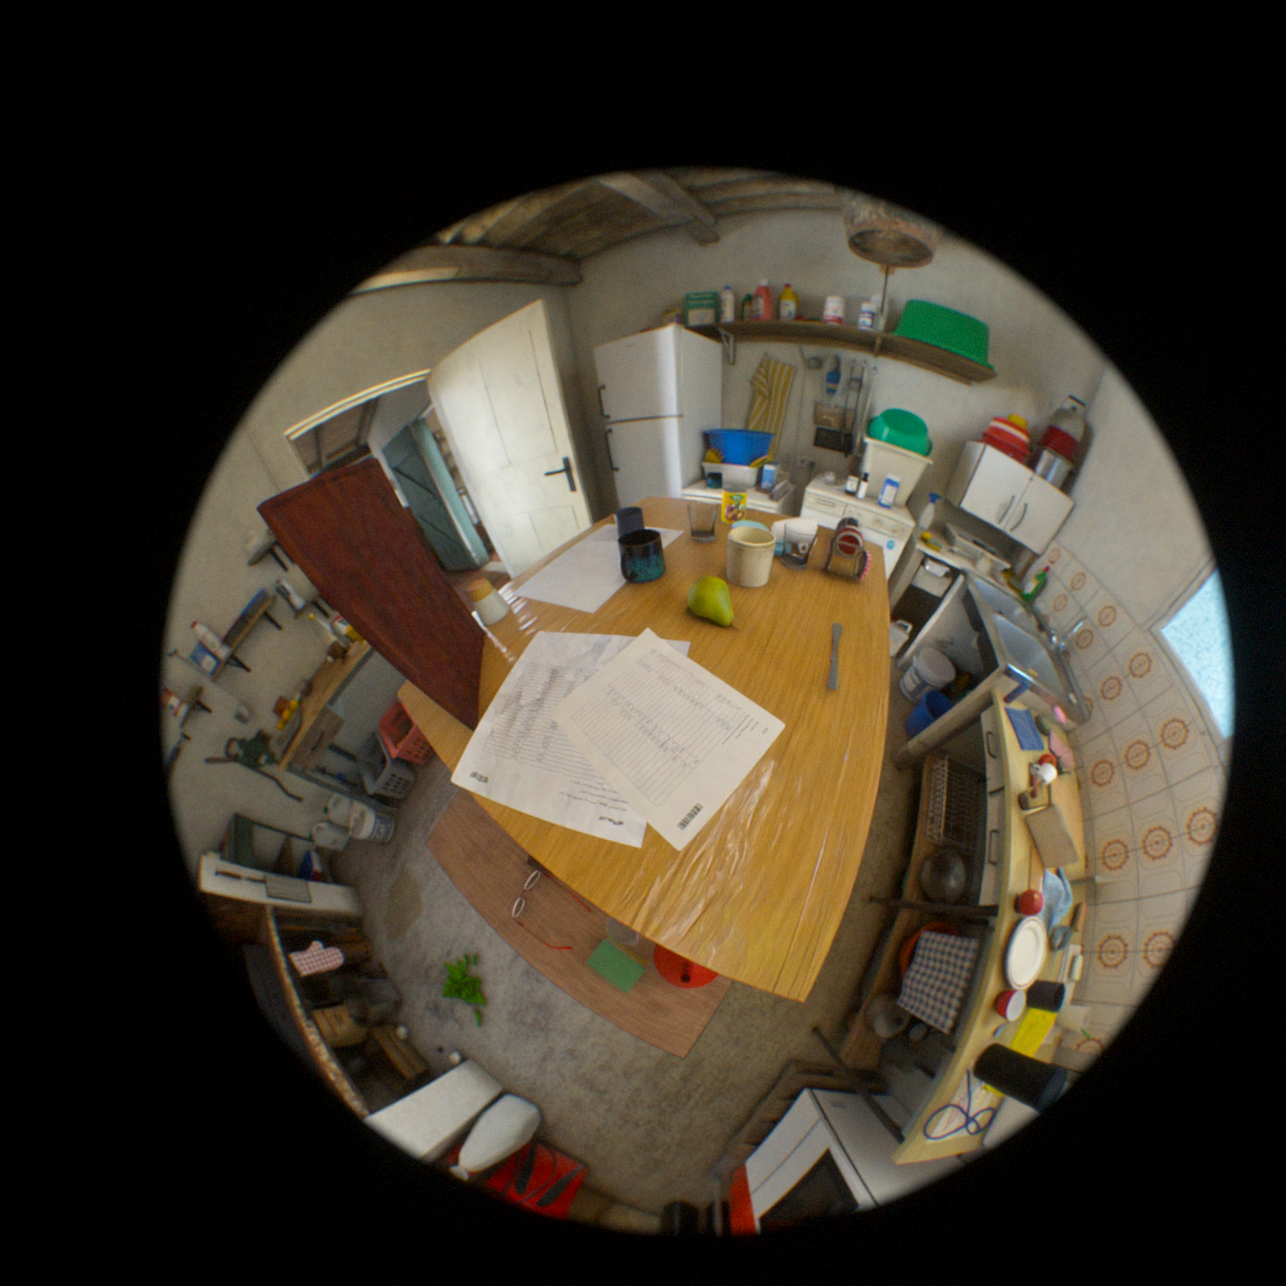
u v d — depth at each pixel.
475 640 0.437
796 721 0.362
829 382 0.886
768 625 0.468
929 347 0.373
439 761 1.323
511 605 0.542
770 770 0.326
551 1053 0.528
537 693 0.398
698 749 0.344
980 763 0.939
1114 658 0.321
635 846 0.279
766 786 0.315
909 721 1.356
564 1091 0.405
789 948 0.212
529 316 0.380
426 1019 0.457
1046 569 0.665
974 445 0.664
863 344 0.593
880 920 0.864
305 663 0.639
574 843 0.279
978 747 0.887
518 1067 0.441
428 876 0.934
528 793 0.309
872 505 1.006
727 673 0.410
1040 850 0.343
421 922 0.781
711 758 0.337
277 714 0.466
